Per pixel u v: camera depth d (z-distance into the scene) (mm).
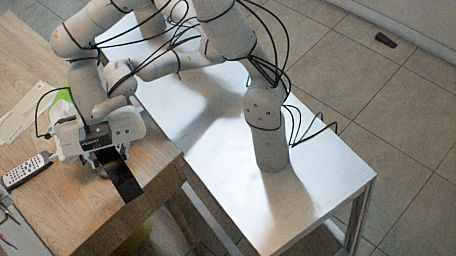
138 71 1230
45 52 1667
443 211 1940
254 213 1292
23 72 1623
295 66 2526
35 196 1311
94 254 1303
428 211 1951
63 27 964
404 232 1915
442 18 2254
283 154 1308
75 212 1264
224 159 1406
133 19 1837
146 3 1613
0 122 1494
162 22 1732
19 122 1481
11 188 1330
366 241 1918
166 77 1630
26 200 1307
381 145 2174
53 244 1215
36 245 1061
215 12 963
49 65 1622
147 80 1274
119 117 1063
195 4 979
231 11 968
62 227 1242
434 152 2111
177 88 1593
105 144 1005
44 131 1448
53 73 1595
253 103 1111
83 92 1024
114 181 1050
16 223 1052
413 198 1997
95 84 1033
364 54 2512
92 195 1289
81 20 954
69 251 1198
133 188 1072
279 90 1126
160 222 1902
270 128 1176
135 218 1364
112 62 1229
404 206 1982
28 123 1473
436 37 2367
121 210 1263
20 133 1456
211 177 1376
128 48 1743
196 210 2113
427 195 1994
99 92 1043
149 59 1265
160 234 1870
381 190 2042
